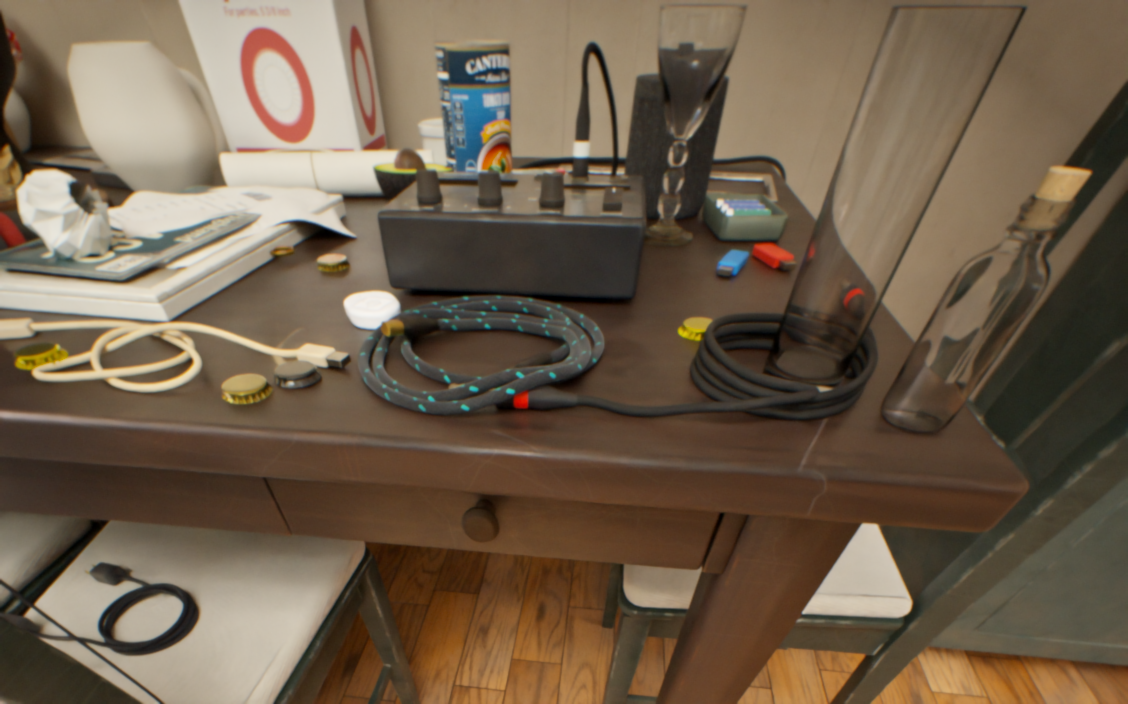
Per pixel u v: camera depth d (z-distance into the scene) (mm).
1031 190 748
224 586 638
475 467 279
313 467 293
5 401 299
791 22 655
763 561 358
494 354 339
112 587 637
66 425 293
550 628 1228
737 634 425
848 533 330
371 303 362
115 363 331
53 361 320
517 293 391
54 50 764
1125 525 780
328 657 689
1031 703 1095
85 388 309
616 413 290
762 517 329
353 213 566
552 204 364
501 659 1170
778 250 451
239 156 573
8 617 573
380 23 701
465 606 1273
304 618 607
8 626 286
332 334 359
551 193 360
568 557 391
